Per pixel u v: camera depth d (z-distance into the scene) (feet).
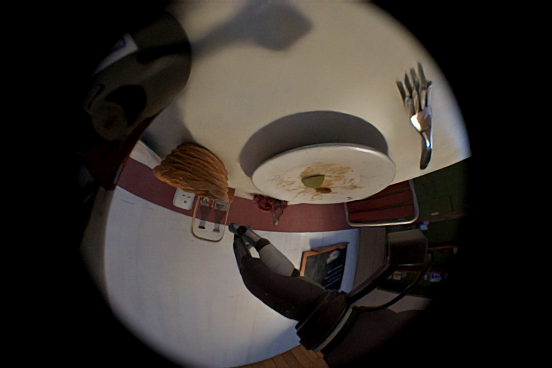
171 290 0.800
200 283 1.126
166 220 1.236
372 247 3.054
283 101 0.218
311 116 0.242
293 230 2.291
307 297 0.174
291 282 0.225
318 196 0.847
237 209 1.895
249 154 0.479
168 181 0.515
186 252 1.237
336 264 2.598
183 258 1.172
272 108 0.243
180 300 0.786
